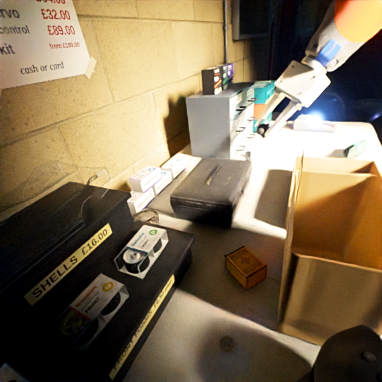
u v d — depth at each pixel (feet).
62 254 1.149
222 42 4.625
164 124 3.316
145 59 2.726
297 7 12.617
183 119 3.778
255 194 2.196
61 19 1.790
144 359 1.124
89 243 1.316
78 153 2.147
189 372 1.057
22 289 1.001
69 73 1.924
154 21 2.763
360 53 30.095
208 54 4.169
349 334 0.739
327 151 2.777
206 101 2.598
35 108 1.747
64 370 0.906
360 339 0.697
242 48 5.788
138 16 2.517
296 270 0.841
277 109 13.598
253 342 1.128
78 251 1.256
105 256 1.404
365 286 0.765
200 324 1.232
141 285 1.195
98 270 1.317
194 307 1.317
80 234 1.227
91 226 1.283
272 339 1.129
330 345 0.748
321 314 0.931
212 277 1.472
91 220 1.316
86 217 1.348
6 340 0.998
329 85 6.967
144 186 2.167
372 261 1.044
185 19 3.320
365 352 0.655
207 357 1.099
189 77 3.735
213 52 4.342
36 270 1.044
